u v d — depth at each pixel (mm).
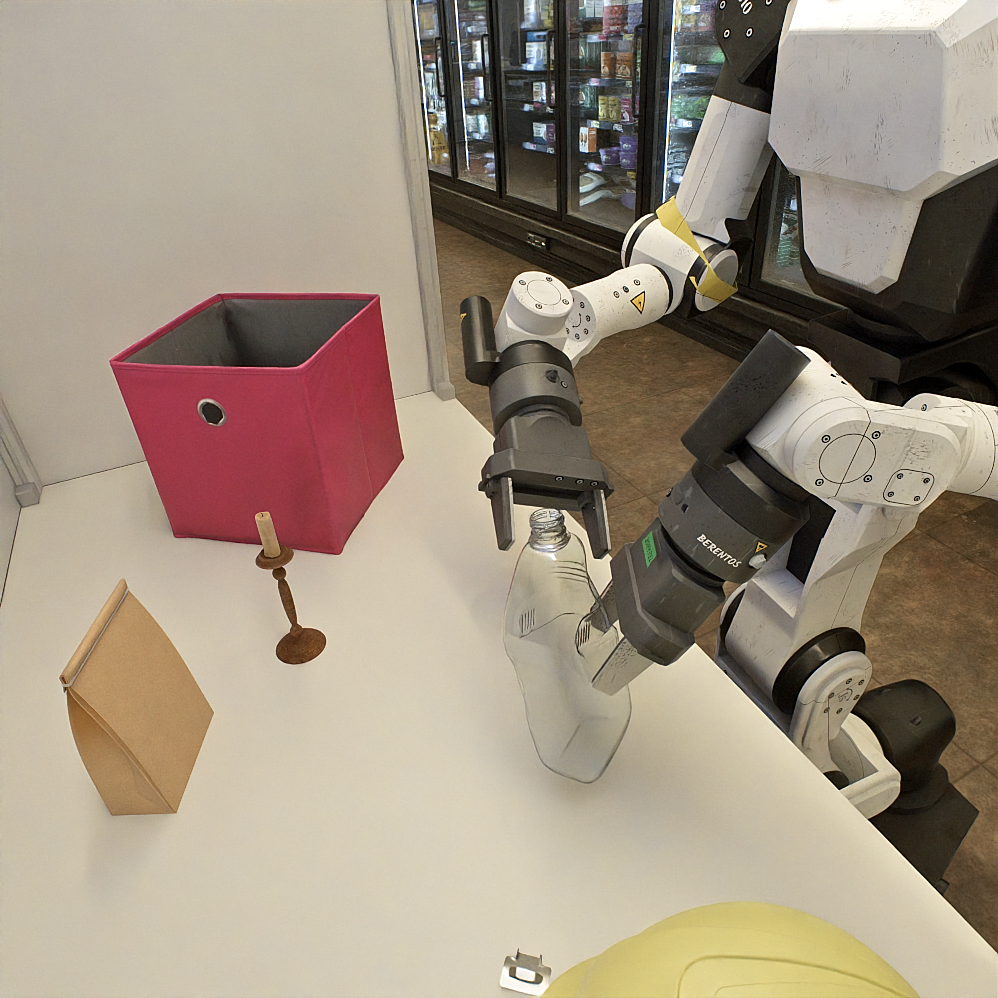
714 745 695
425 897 585
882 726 1166
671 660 527
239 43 1003
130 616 651
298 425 872
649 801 649
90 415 1162
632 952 413
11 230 992
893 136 553
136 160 1019
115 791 642
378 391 1069
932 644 1777
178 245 1098
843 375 752
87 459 1193
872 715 1182
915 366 683
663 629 520
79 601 925
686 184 837
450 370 3371
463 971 535
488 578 926
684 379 3162
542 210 4283
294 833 638
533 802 654
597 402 3011
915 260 599
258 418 877
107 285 1081
